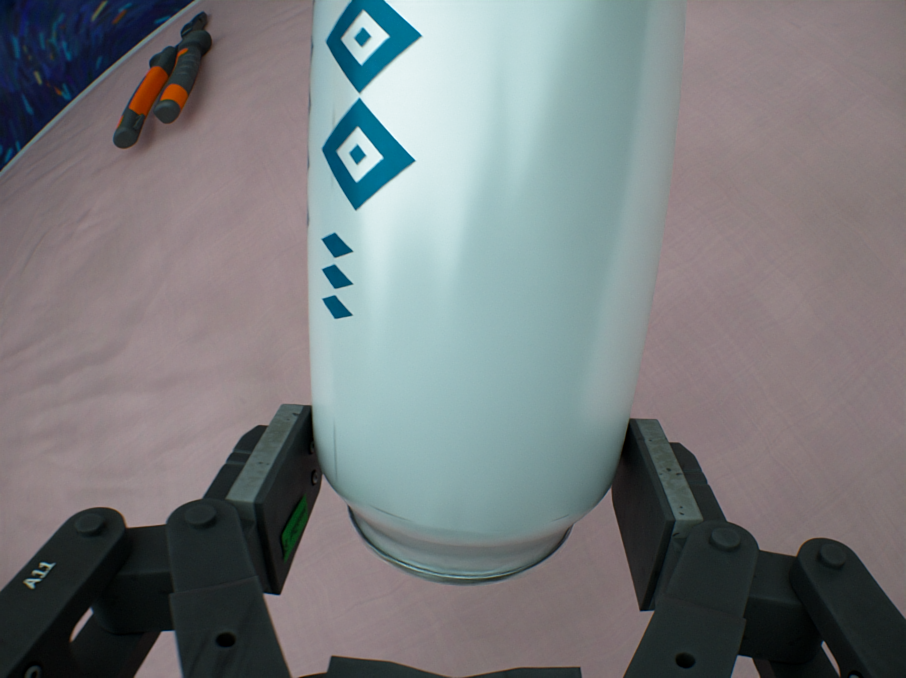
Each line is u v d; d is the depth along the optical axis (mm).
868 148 213
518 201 80
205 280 313
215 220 333
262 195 326
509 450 96
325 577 220
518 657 185
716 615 66
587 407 98
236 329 289
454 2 70
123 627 86
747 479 183
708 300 214
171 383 291
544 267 84
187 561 80
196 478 260
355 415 101
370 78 79
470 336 88
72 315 353
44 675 62
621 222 86
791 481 177
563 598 189
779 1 264
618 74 76
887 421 171
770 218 218
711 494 105
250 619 65
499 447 95
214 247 322
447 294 86
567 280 86
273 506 102
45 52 483
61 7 459
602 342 94
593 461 105
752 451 186
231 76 406
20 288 402
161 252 340
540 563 121
